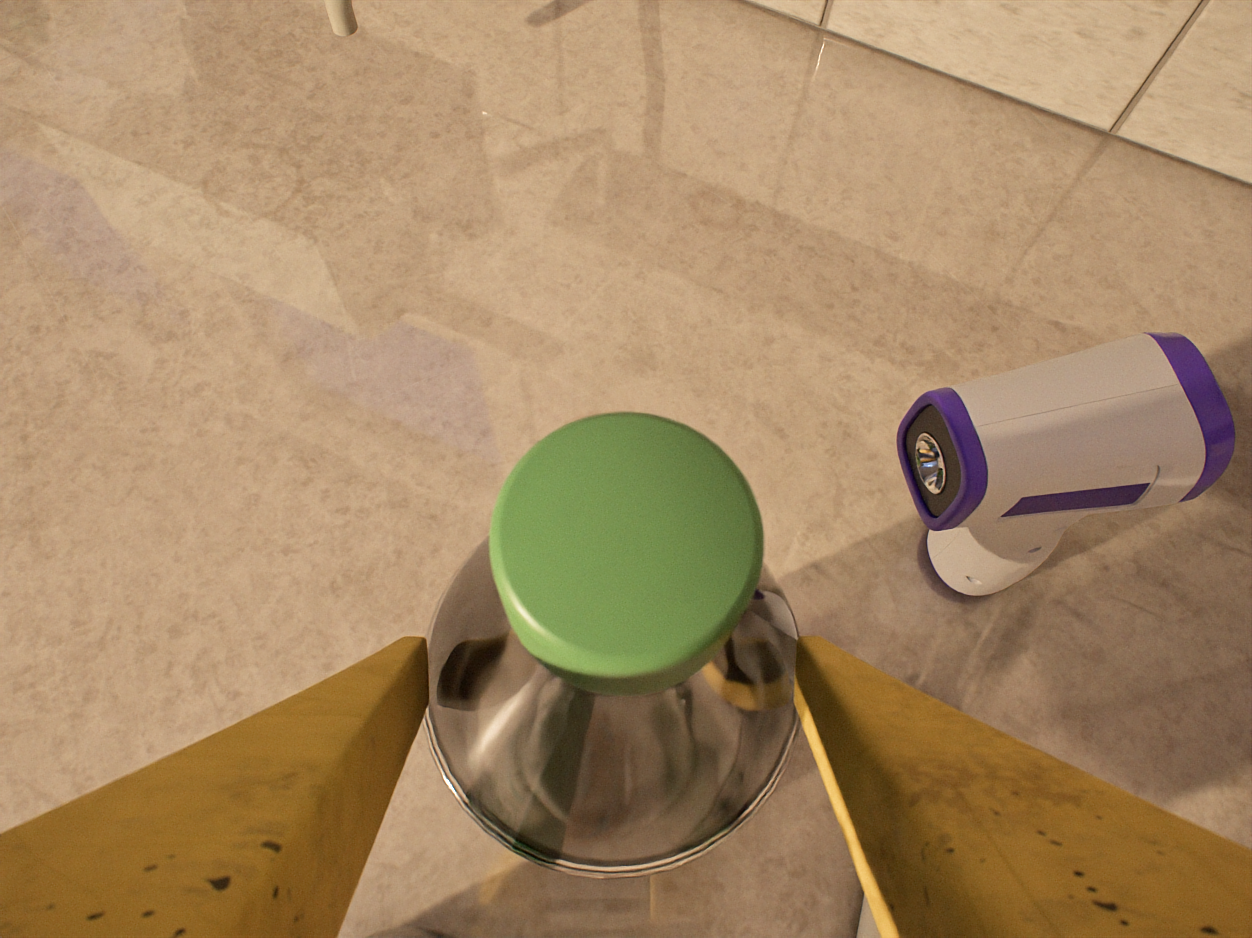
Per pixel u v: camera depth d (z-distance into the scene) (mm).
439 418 368
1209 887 77
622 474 95
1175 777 327
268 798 90
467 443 364
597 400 375
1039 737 330
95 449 354
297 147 419
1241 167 434
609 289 397
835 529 358
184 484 350
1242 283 417
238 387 368
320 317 383
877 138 441
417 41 449
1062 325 403
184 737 314
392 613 335
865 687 123
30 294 380
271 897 80
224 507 348
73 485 348
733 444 370
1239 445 383
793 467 368
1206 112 419
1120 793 94
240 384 369
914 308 402
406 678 130
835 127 442
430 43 449
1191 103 418
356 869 105
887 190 428
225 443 358
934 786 95
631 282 399
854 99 450
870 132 442
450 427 366
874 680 126
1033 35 422
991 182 433
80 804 89
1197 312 409
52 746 310
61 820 86
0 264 385
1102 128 447
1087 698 337
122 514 344
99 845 82
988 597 350
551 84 443
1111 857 81
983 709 333
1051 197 432
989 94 456
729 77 451
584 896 301
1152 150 447
